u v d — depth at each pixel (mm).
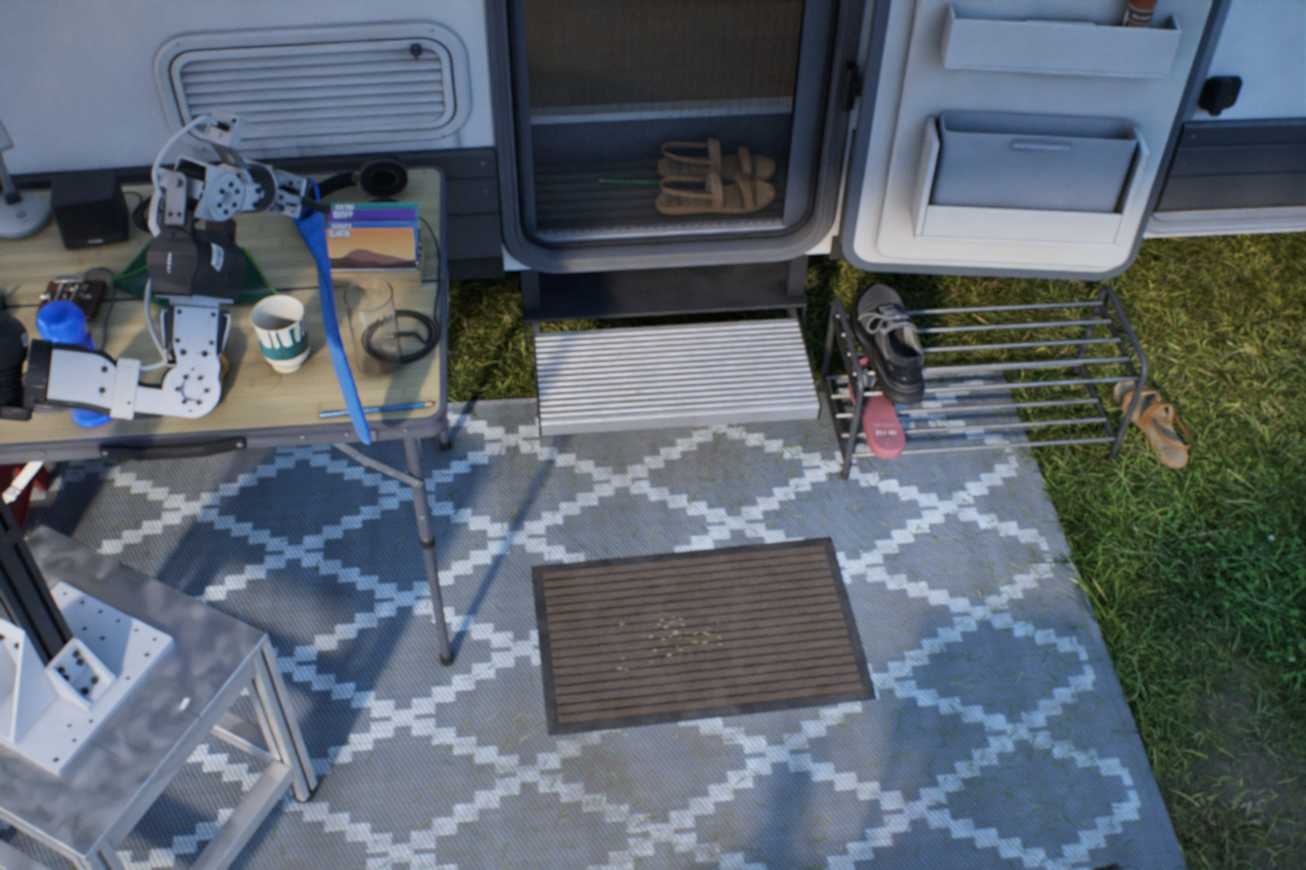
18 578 1776
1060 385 2999
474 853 2302
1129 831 2331
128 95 2336
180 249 1446
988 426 2904
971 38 2203
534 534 2764
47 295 2157
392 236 2184
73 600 2053
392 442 2926
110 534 2751
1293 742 2449
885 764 2422
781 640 2591
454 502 2819
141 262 2261
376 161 2331
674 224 2739
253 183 1522
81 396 1427
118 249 2285
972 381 3065
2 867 2123
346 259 2203
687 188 2668
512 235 2634
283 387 2071
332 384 2076
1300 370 3080
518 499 2824
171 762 1908
